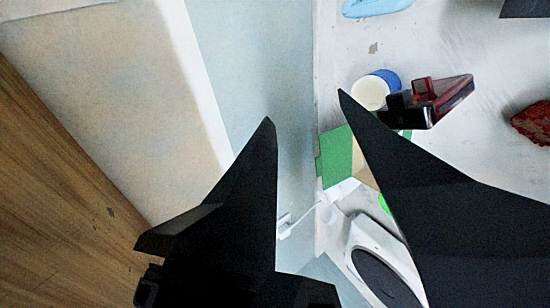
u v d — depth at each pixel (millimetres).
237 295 59
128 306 178
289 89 372
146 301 78
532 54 175
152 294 78
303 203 590
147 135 268
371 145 53
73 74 203
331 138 332
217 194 79
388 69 300
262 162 94
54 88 199
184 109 281
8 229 110
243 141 364
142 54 228
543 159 194
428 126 185
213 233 65
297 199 560
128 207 276
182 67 257
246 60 301
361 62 335
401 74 286
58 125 204
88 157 233
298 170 501
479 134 234
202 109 296
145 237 64
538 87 179
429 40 240
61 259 135
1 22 160
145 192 301
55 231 141
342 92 82
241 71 304
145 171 288
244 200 80
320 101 410
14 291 98
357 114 66
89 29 196
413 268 363
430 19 231
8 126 142
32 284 108
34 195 138
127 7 204
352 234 485
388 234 425
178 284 64
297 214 599
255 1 272
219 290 61
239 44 285
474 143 241
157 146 282
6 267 100
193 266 65
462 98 207
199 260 59
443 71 241
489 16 189
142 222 298
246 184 82
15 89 166
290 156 459
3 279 96
